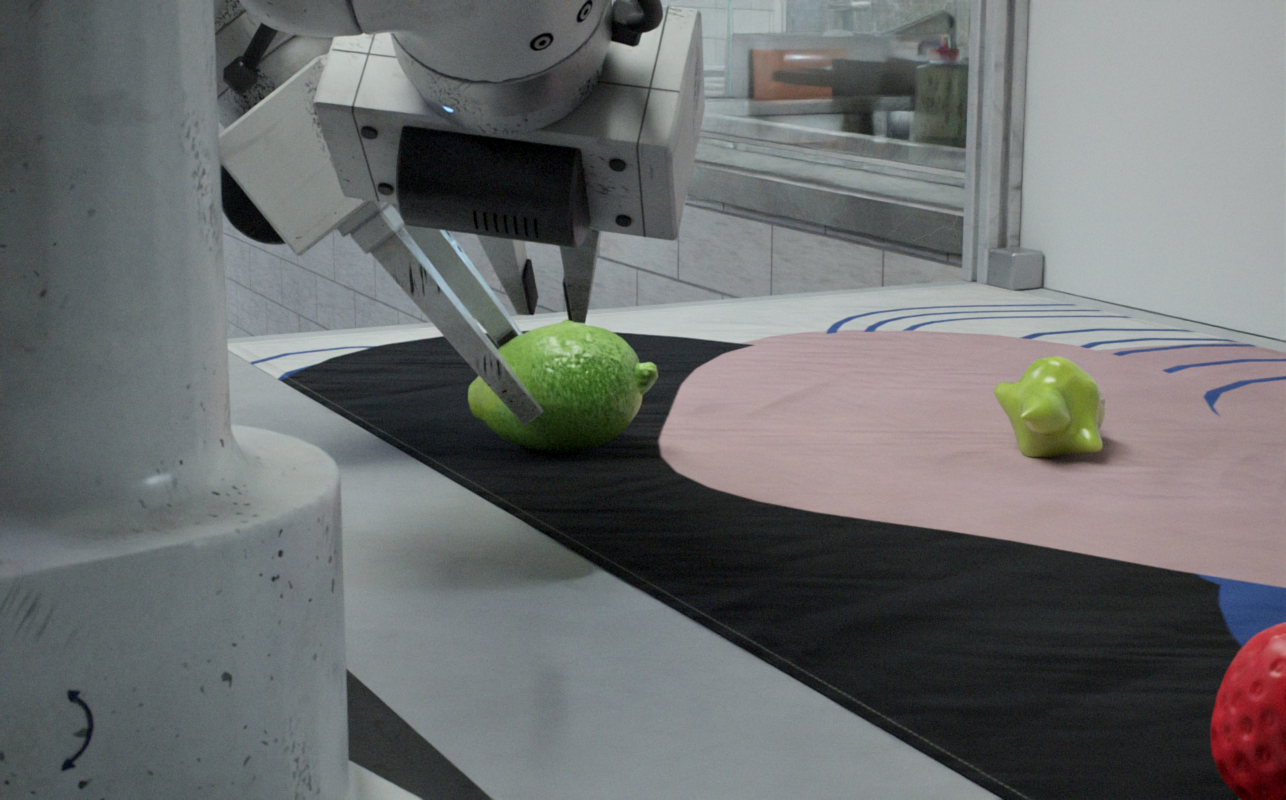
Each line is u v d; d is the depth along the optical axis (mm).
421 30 672
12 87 368
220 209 413
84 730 368
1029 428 957
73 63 372
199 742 385
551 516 858
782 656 685
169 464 398
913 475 929
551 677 666
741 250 2069
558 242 747
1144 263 1379
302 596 404
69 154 374
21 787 362
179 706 380
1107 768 590
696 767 592
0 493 380
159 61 385
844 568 785
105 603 367
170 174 390
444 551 809
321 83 740
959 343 1256
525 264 876
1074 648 694
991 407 1074
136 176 383
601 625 719
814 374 1158
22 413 379
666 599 746
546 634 709
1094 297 1428
